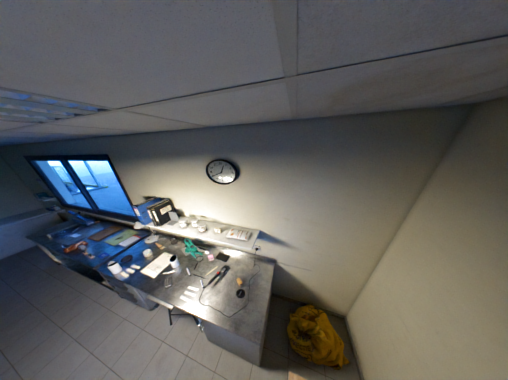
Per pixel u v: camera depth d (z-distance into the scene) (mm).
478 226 554
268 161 1030
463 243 594
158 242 1874
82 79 281
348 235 1085
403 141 738
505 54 245
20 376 1234
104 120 679
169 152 1306
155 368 1251
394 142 752
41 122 680
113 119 664
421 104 585
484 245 531
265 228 1337
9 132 966
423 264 752
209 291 1219
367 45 210
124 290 1437
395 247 955
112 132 1171
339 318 1558
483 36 200
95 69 248
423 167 759
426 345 692
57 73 256
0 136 1177
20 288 2033
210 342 1404
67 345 1420
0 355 1366
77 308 1749
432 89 409
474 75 325
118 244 1862
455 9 156
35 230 2881
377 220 963
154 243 1857
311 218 1125
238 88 347
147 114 592
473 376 521
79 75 266
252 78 303
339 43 203
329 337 1263
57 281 2122
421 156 741
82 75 266
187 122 812
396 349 857
